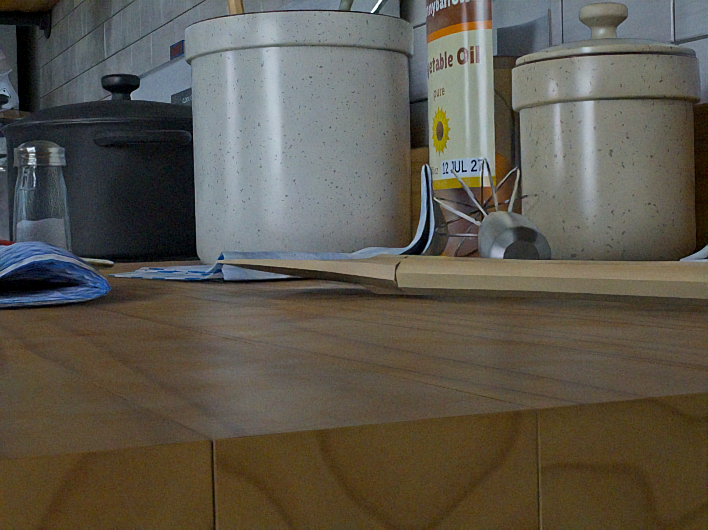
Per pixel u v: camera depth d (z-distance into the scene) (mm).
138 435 148
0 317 370
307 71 842
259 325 313
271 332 291
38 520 136
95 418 163
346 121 850
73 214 1093
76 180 1091
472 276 382
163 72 1616
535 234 404
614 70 643
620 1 833
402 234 888
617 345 239
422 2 1094
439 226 660
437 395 176
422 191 632
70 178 1092
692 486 172
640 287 329
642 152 649
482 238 443
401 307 367
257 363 224
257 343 264
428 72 799
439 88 779
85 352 254
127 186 1091
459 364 214
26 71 2974
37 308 410
